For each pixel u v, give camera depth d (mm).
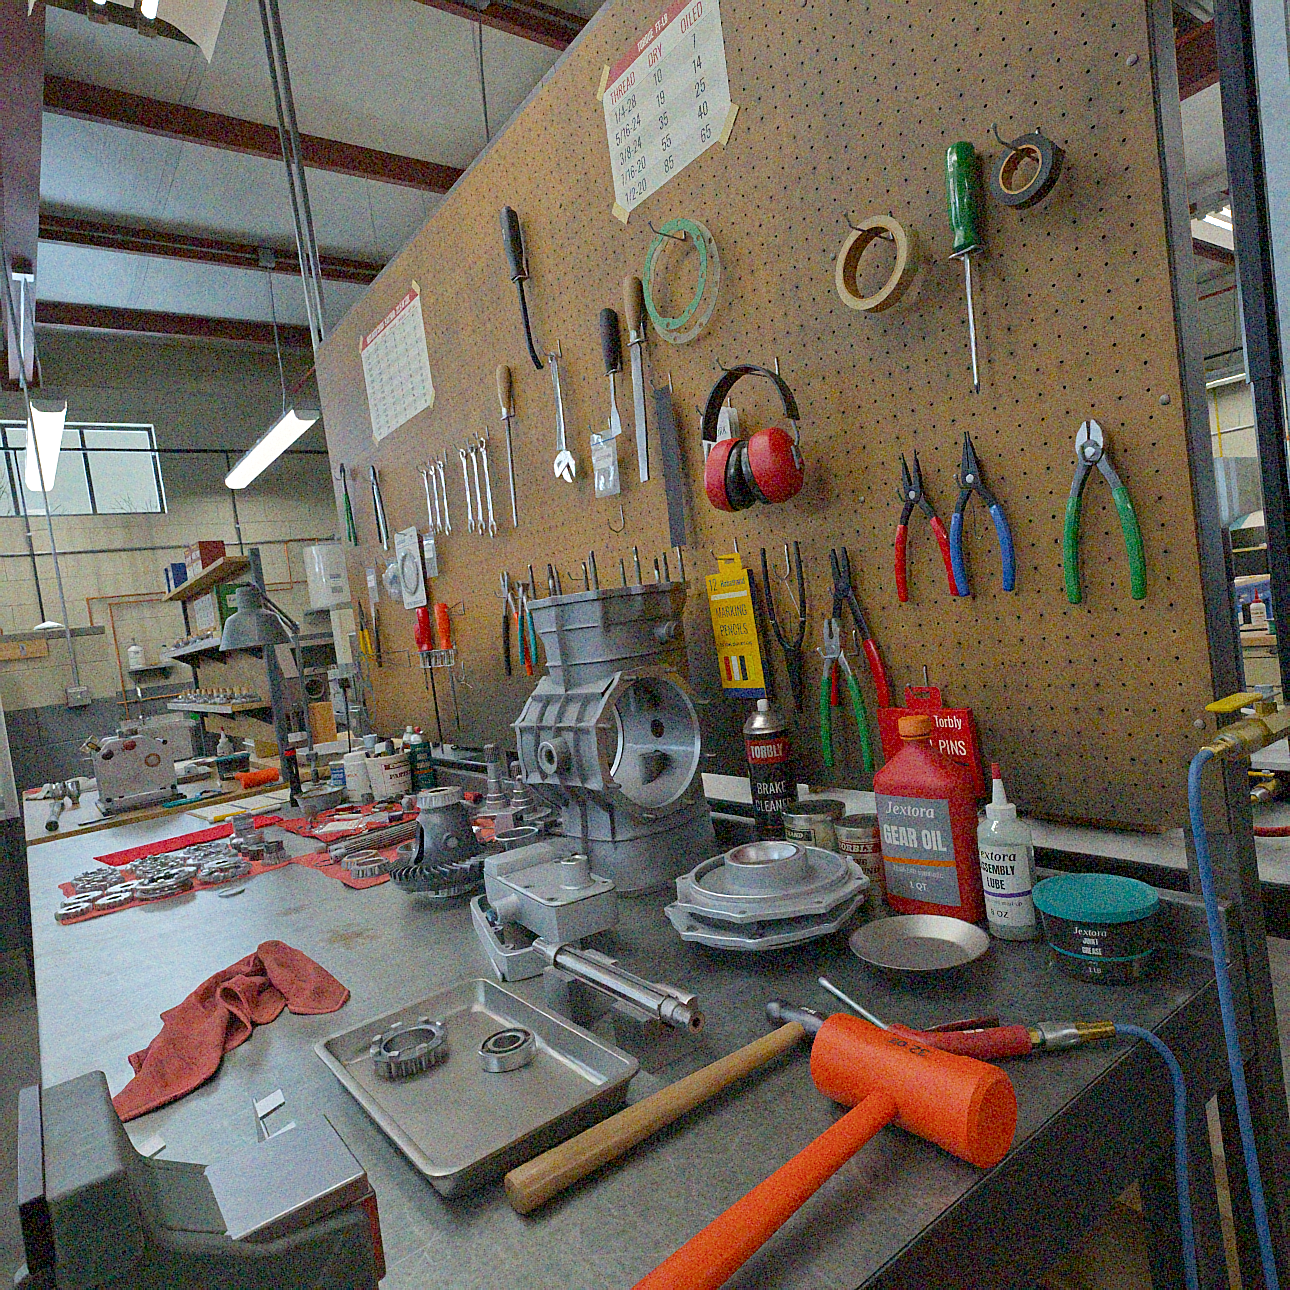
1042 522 904
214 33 1900
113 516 7511
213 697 3269
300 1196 441
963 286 941
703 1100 662
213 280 6563
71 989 1130
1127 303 813
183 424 7867
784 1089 678
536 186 1584
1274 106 730
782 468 1073
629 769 1365
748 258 1187
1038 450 898
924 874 963
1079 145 830
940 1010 767
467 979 902
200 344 7884
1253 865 826
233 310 7171
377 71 4448
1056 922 795
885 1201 543
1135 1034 682
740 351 1222
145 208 5470
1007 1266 562
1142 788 859
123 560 7538
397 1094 742
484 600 1984
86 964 1223
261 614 2183
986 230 913
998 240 904
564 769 1192
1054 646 911
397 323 2166
